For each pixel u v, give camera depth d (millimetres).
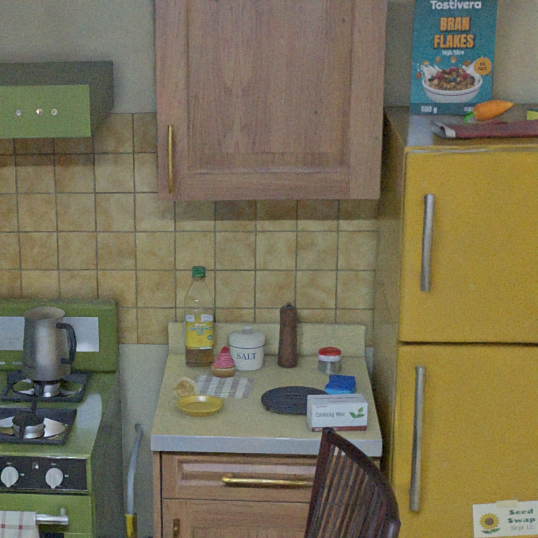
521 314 2816
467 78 3146
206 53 3102
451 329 2851
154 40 3436
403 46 3340
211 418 3205
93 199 3598
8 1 3465
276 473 3141
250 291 3607
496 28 3290
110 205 3595
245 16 3061
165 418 3218
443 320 2848
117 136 3532
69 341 3644
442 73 3159
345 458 2813
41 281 3697
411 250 2811
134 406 3770
